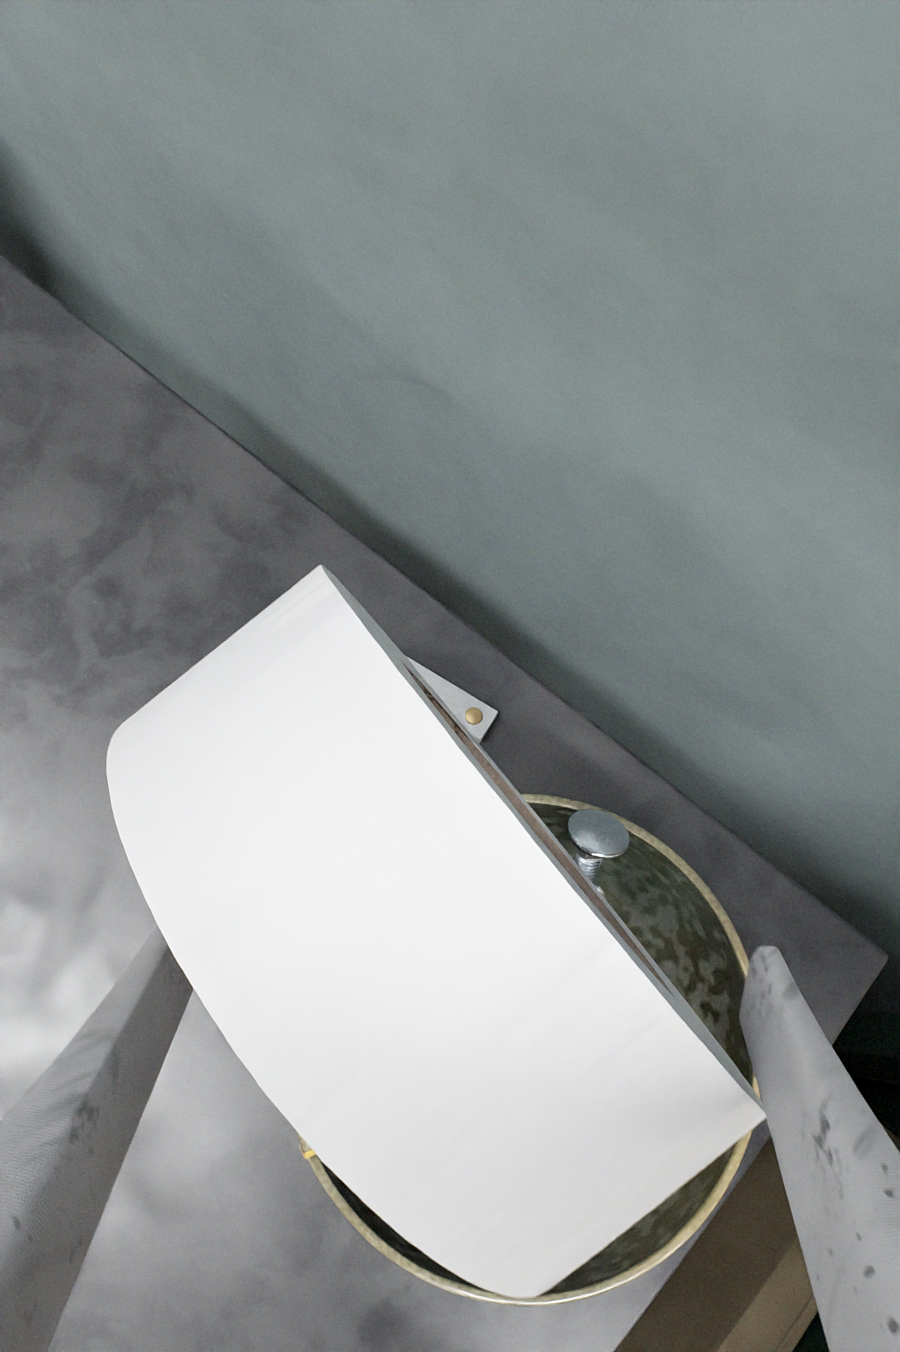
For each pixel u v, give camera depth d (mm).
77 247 789
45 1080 99
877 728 521
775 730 605
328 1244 347
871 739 534
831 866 712
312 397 698
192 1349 333
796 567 459
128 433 452
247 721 123
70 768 400
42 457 446
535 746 411
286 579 431
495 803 108
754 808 727
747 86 286
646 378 427
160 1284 340
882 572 420
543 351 464
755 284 346
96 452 448
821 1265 94
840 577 442
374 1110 106
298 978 107
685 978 356
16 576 426
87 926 380
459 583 786
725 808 768
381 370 593
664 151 327
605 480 514
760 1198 701
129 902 384
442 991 106
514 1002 106
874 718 515
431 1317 340
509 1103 107
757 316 357
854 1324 85
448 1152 107
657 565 546
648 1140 115
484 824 107
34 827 391
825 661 505
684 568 529
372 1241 288
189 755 124
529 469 561
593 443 495
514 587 713
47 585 426
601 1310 343
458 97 372
